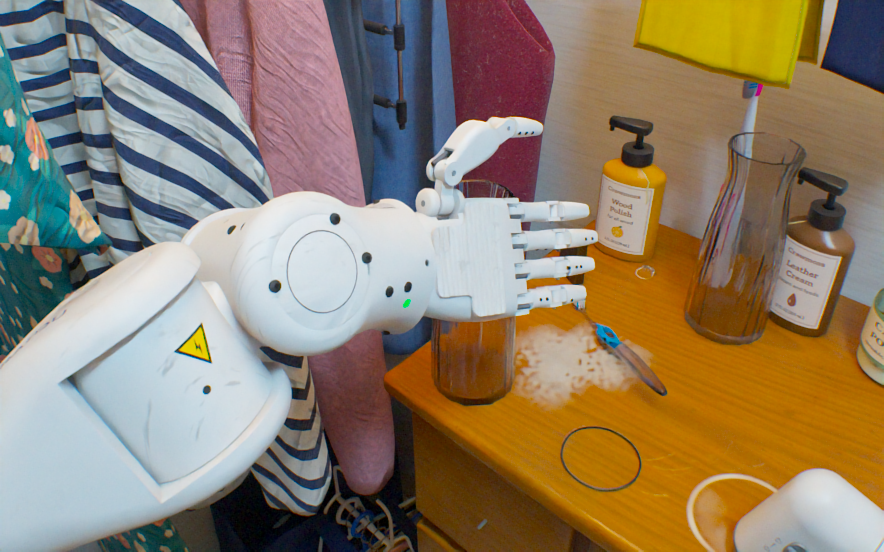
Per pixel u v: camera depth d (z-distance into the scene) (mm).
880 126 688
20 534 281
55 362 274
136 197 531
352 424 756
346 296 332
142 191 528
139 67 495
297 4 550
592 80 918
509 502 655
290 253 316
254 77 589
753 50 604
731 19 608
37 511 281
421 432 722
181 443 296
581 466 596
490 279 437
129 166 519
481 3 849
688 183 878
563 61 938
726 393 656
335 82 579
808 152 756
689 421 631
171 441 295
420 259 371
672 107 853
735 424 624
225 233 342
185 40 486
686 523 543
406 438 1683
